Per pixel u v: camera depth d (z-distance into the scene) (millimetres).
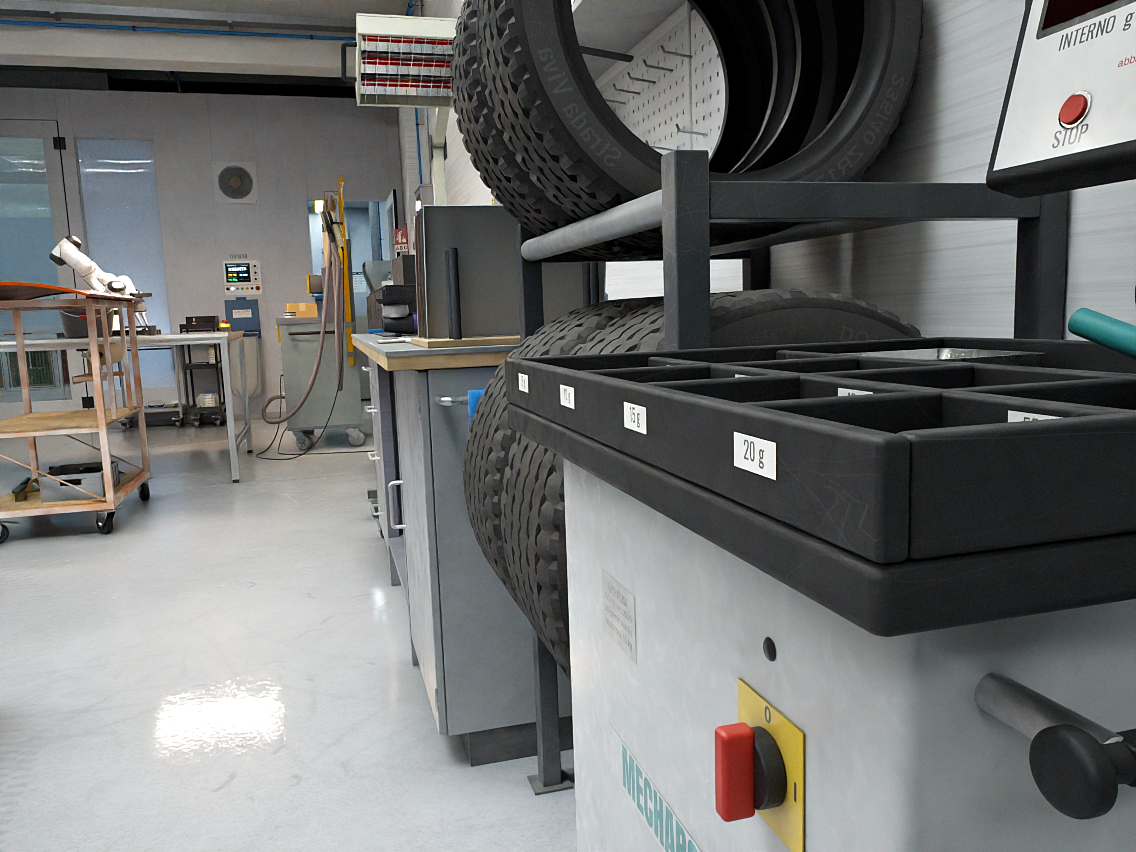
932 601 272
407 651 2523
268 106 8364
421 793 1771
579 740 785
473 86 1346
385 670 2393
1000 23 1143
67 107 7906
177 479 5449
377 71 3126
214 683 2346
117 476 4376
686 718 532
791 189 952
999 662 333
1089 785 264
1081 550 287
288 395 6369
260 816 1708
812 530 301
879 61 1222
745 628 445
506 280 1890
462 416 1765
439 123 3720
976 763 336
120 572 3435
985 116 1179
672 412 415
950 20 1230
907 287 1361
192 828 1676
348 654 2516
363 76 3210
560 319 1543
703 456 384
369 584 3169
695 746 521
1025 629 335
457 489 1781
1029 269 1068
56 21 6506
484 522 1397
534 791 1753
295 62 6990
